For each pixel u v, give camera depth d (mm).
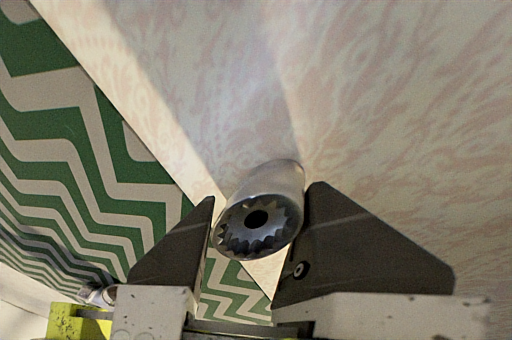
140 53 58
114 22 54
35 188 118
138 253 145
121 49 58
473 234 72
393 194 69
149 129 74
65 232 150
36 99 75
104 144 82
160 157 82
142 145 78
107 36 57
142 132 76
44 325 637
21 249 204
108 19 54
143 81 63
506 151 53
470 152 55
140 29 54
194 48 54
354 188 71
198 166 81
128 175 92
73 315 75
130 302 52
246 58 53
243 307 169
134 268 64
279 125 62
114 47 58
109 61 61
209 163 78
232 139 69
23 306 560
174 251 63
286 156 69
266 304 153
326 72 51
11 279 334
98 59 62
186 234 65
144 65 60
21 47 63
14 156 102
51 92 71
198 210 69
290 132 63
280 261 113
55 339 75
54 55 62
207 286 157
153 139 77
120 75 63
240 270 127
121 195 103
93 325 78
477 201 64
